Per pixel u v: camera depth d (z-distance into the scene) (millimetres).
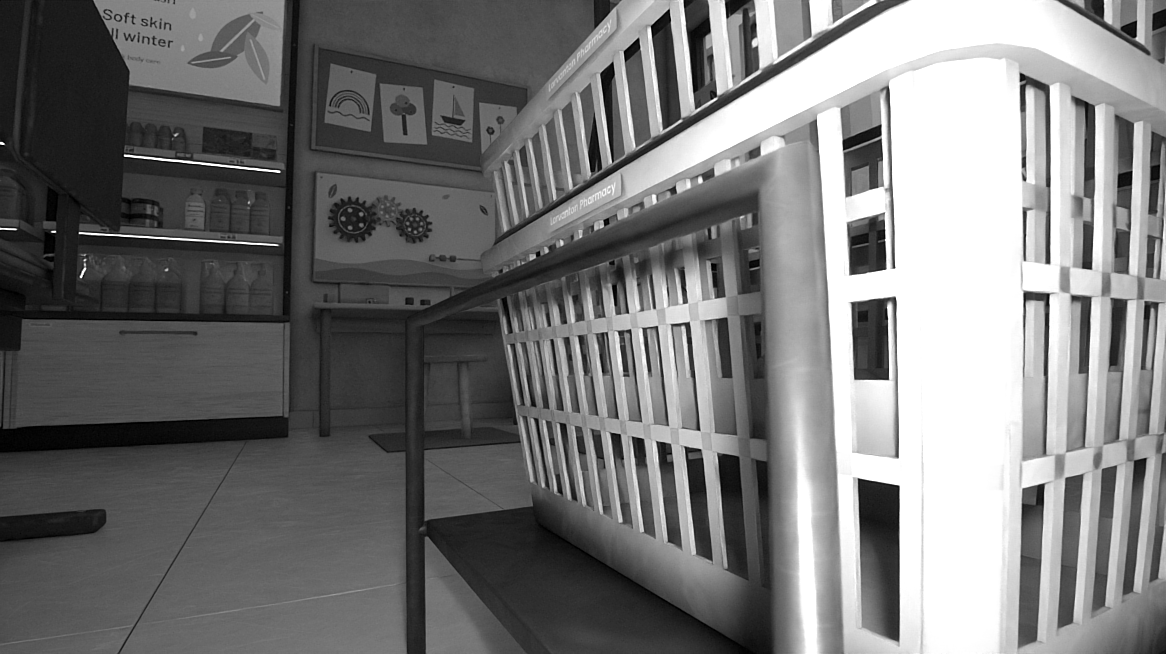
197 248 2386
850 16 186
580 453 1724
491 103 3106
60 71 784
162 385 2027
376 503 1119
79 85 858
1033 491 1083
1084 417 205
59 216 863
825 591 117
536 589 335
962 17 146
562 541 427
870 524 441
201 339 2092
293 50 2620
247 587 684
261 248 2420
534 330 426
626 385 339
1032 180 182
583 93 3380
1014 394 163
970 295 161
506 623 313
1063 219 171
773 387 122
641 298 3455
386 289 2527
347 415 2678
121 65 1064
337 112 2749
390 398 2778
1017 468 166
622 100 310
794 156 123
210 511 1060
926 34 151
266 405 2172
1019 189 159
